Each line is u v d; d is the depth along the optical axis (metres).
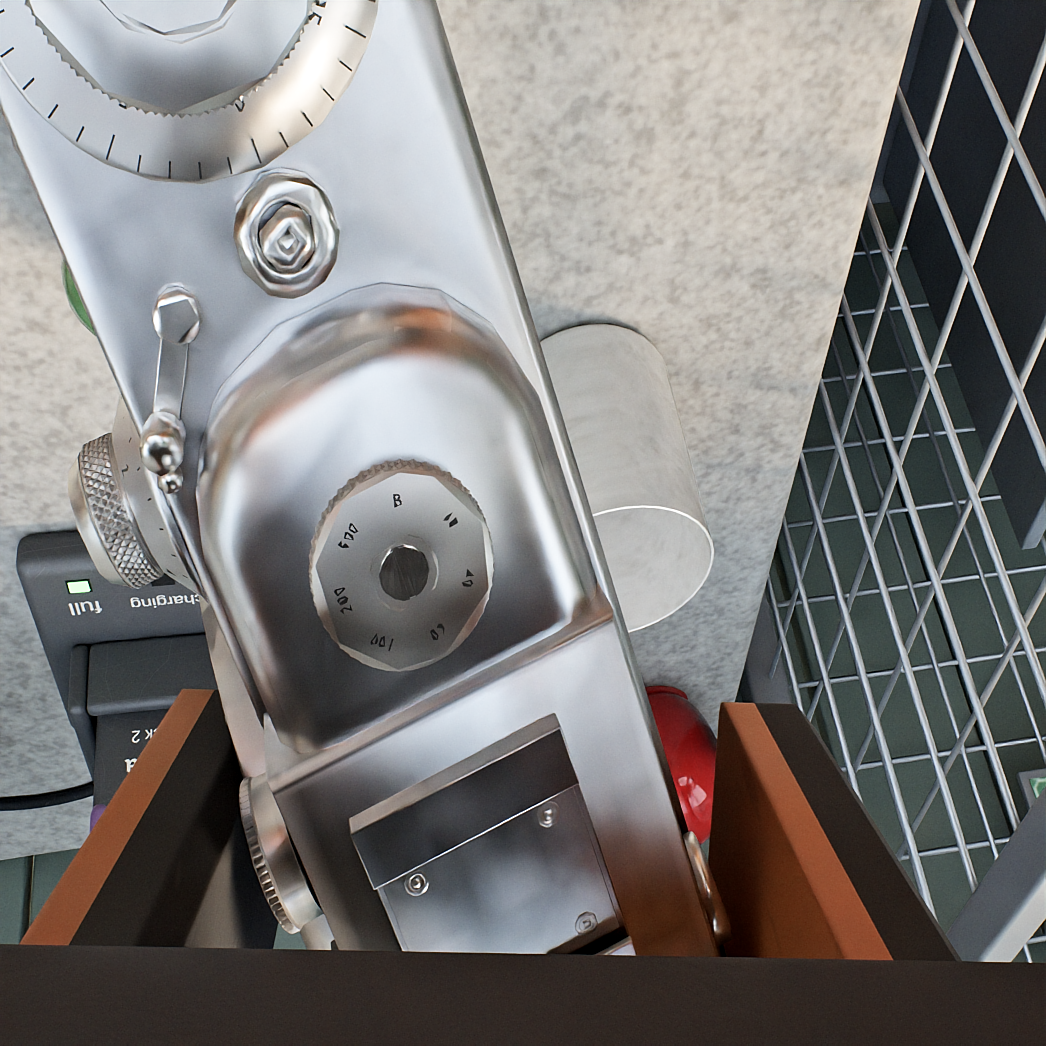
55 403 0.498
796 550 0.892
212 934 0.092
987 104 0.838
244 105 0.084
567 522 0.091
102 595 0.559
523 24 0.410
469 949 0.095
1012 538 0.906
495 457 0.087
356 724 0.090
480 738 0.091
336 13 0.084
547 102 0.433
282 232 0.084
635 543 0.539
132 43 0.071
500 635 0.091
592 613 0.092
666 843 0.097
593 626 0.091
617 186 0.464
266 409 0.084
